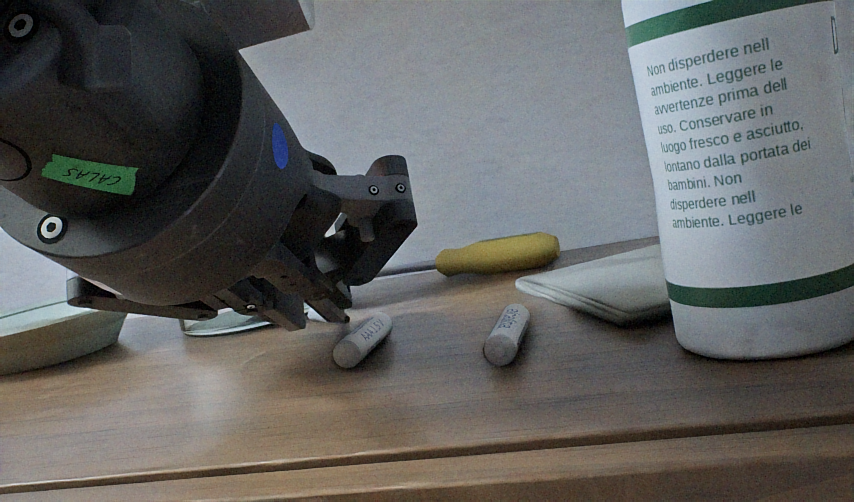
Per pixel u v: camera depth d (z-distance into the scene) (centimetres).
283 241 27.1
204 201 20.0
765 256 21.0
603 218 46.2
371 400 25.6
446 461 20.1
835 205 21.0
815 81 20.5
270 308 33.5
